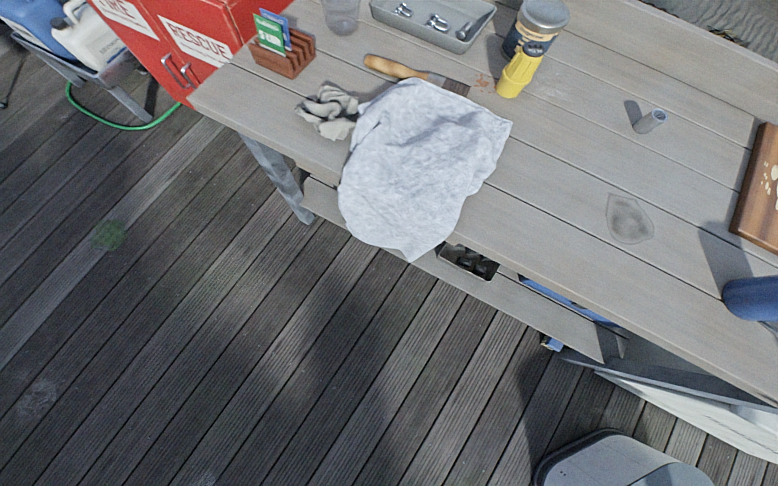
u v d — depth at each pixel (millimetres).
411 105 539
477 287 1052
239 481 1094
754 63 498
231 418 1151
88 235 1330
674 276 480
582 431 1169
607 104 564
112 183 1401
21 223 1337
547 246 483
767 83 512
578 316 1034
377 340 1244
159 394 1166
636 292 467
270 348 1225
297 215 1282
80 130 1474
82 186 1393
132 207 1371
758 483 1125
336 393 1186
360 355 1226
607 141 541
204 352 1213
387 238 624
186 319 1245
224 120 549
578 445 1124
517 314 1031
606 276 473
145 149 1453
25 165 1415
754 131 559
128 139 1465
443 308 1285
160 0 699
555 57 591
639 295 466
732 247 493
